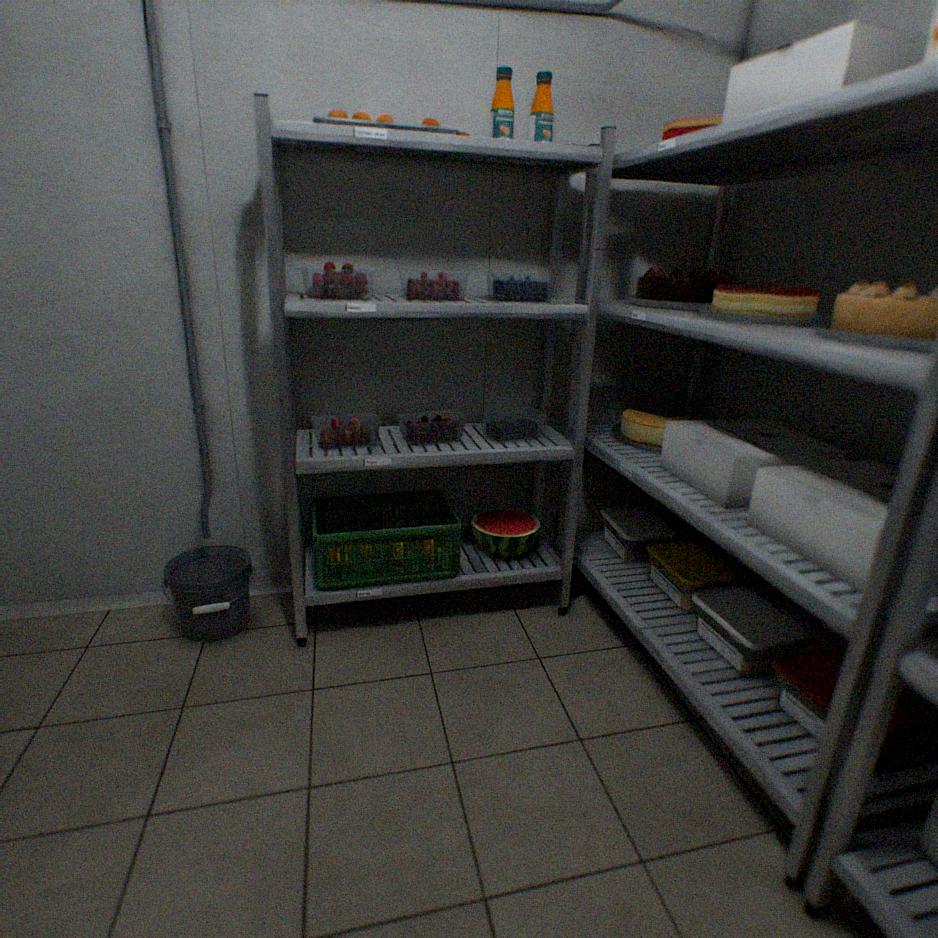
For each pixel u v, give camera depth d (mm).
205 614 1642
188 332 1615
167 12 1398
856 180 1419
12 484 1656
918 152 1212
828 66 996
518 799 1229
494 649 1691
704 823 1191
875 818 1054
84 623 1742
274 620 1787
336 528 1865
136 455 1710
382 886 1052
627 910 1027
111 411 1655
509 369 1899
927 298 1028
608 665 1642
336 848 1116
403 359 1806
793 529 1115
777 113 996
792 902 1050
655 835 1163
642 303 1582
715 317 1297
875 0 1347
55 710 1418
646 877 1083
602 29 1637
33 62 1369
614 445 1714
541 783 1268
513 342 1873
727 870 1101
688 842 1151
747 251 1782
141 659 1601
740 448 1313
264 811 1184
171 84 1445
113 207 1499
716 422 1517
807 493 1069
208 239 1574
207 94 1469
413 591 1702
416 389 1847
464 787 1252
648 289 1583
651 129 1758
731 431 1441
